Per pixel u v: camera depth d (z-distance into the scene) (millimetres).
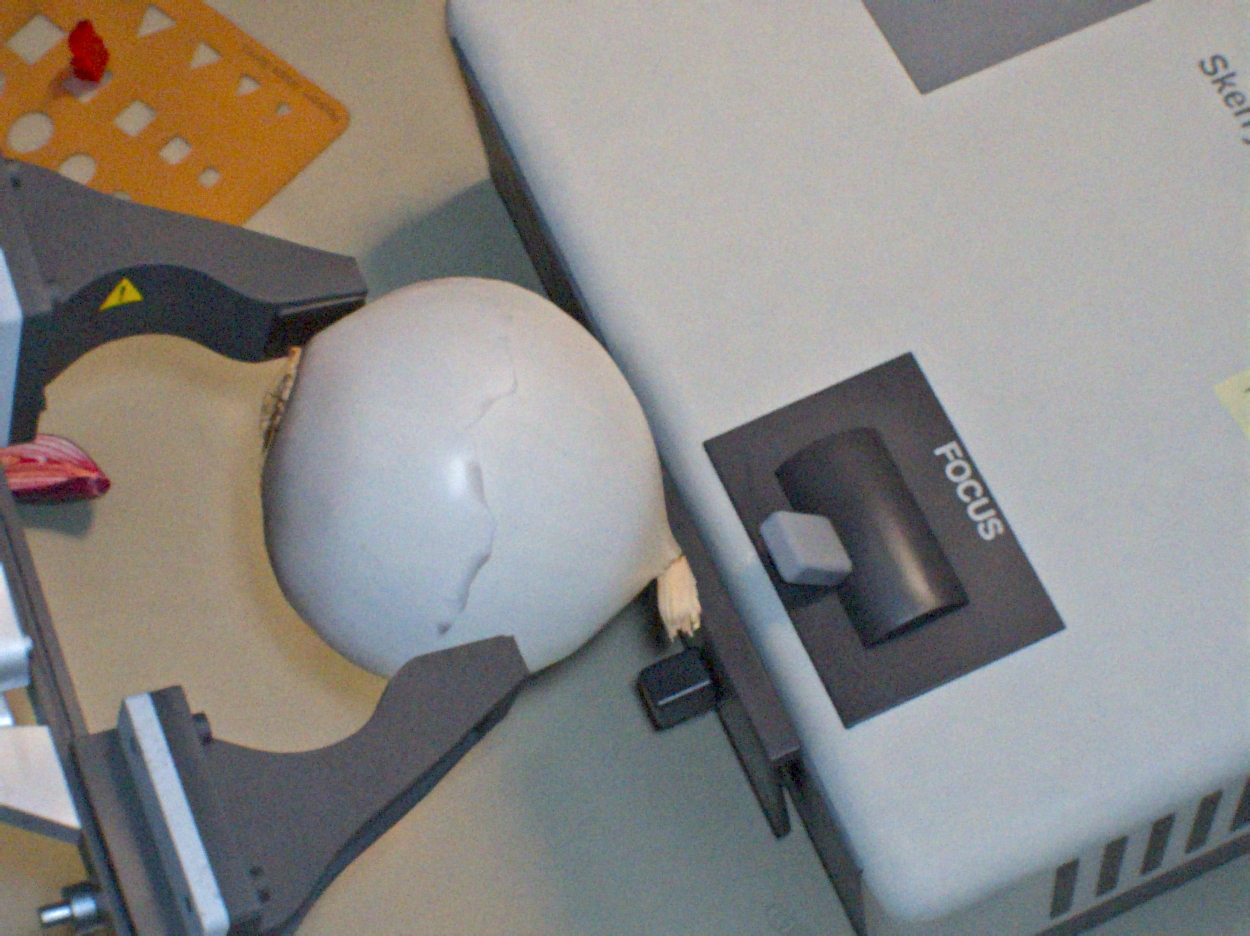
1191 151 552
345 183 701
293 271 437
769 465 527
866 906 508
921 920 485
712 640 508
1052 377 528
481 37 598
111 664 636
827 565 501
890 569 504
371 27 728
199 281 432
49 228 422
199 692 628
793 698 505
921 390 531
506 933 586
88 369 682
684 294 551
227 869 356
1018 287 541
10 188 413
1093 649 497
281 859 370
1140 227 544
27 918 604
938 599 501
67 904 385
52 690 384
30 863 611
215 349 447
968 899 483
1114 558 506
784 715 498
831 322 543
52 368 432
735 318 547
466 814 602
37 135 726
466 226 687
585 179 571
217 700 626
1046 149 557
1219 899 565
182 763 364
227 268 432
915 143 563
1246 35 566
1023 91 566
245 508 653
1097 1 576
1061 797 483
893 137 565
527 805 601
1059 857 485
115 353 683
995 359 533
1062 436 521
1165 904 566
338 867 396
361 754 386
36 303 401
